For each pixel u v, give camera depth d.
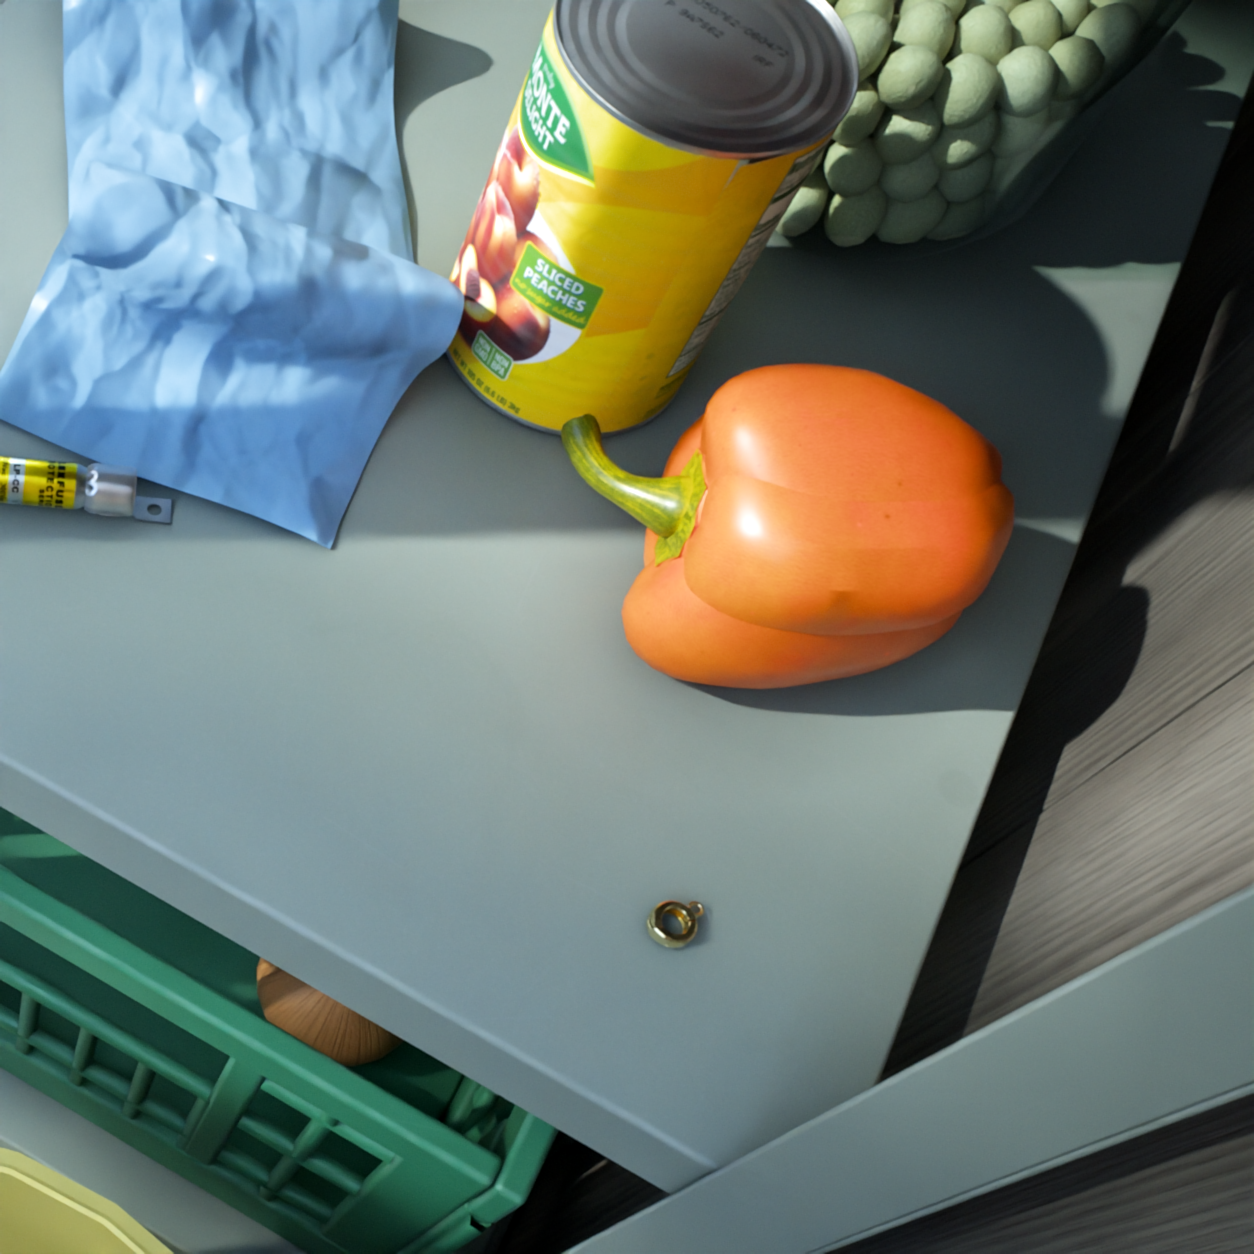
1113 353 0.493
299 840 0.398
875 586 0.373
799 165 0.379
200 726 0.409
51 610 0.419
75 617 0.419
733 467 0.380
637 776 0.414
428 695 0.419
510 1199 0.530
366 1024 0.707
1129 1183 0.305
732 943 0.396
